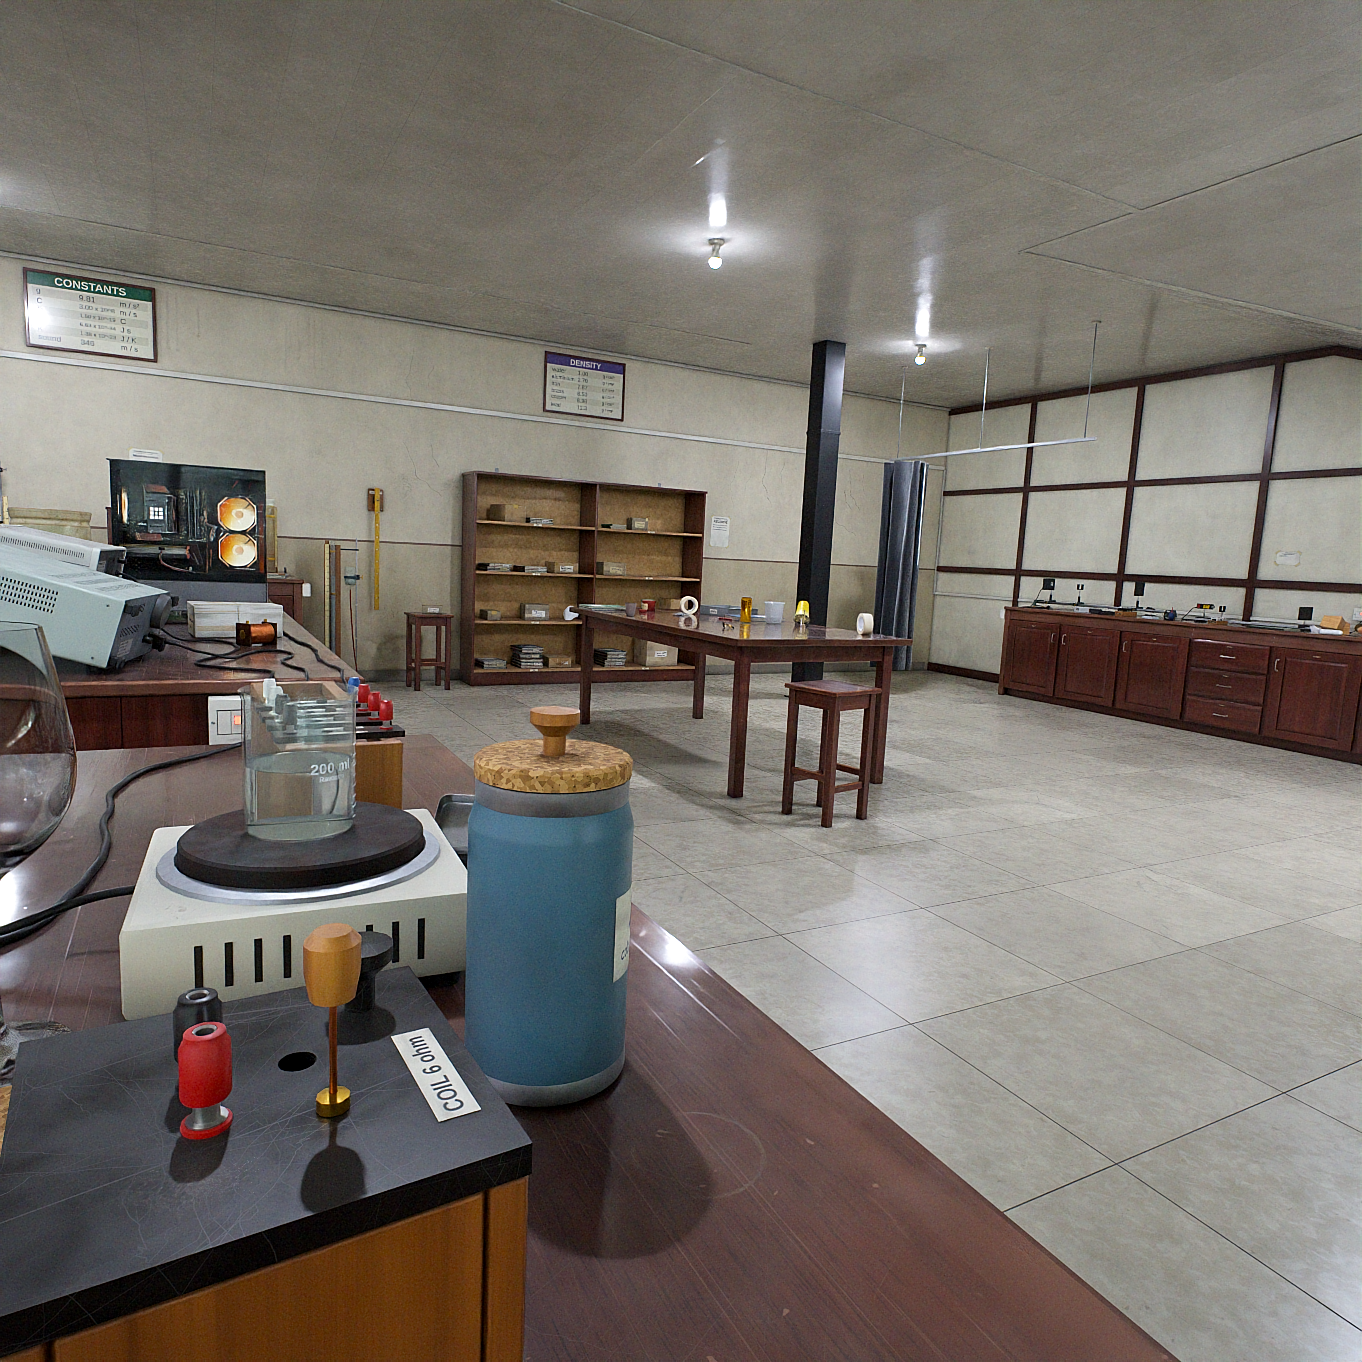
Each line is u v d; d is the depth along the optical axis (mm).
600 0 3024
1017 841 3998
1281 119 3576
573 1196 394
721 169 4286
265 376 6983
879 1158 429
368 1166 229
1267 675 6632
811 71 3396
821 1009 2400
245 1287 206
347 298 6884
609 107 3745
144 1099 252
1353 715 6126
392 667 7744
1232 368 7478
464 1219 233
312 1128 243
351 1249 218
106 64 3598
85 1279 190
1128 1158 1844
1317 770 5893
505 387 7868
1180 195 4324
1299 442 7061
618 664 8385
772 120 3787
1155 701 7386
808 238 5137
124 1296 192
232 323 6830
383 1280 224
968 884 3417
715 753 5508
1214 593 7673
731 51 3289
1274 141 3755
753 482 9188
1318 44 3072
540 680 8010
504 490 7975
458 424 7722
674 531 8825
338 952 239
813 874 3443
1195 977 2707
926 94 3520
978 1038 2290
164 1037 283
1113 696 7735
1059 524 9028
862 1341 327
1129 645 7582
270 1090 258
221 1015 260
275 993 314
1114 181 4207
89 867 736
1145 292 5803
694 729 6250
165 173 4660
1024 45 3162
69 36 3406
